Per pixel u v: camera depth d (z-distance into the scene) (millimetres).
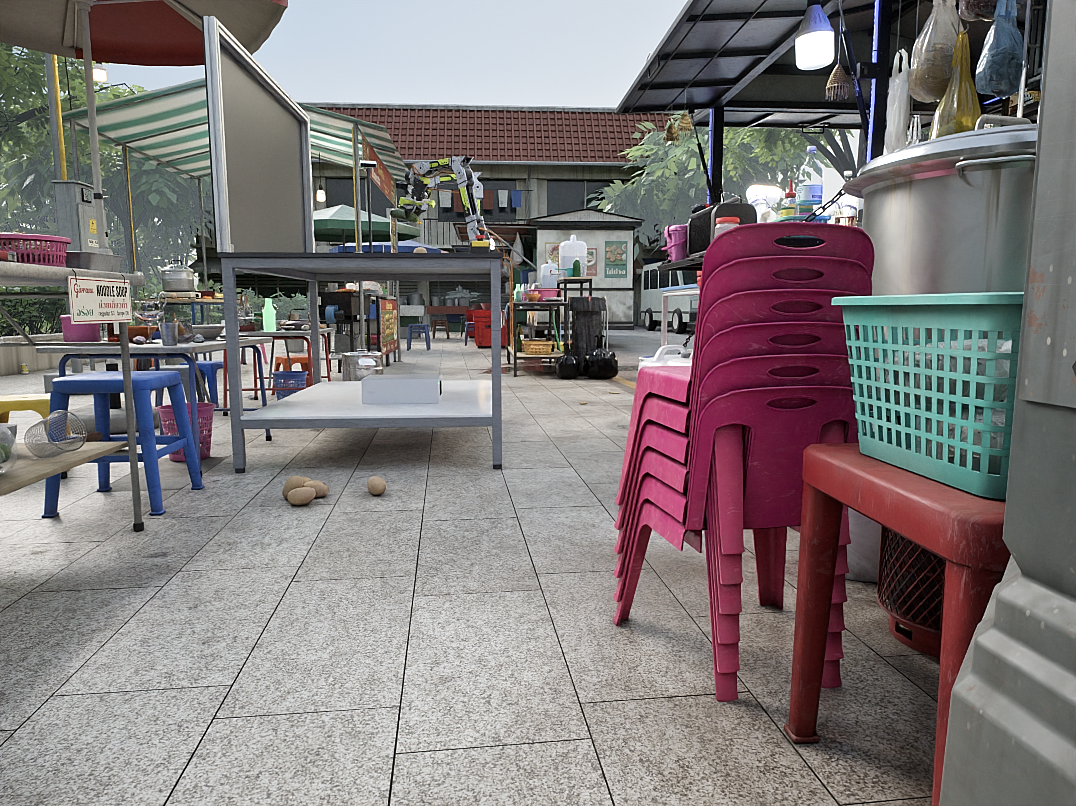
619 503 1473
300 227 4013
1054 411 456
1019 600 489
